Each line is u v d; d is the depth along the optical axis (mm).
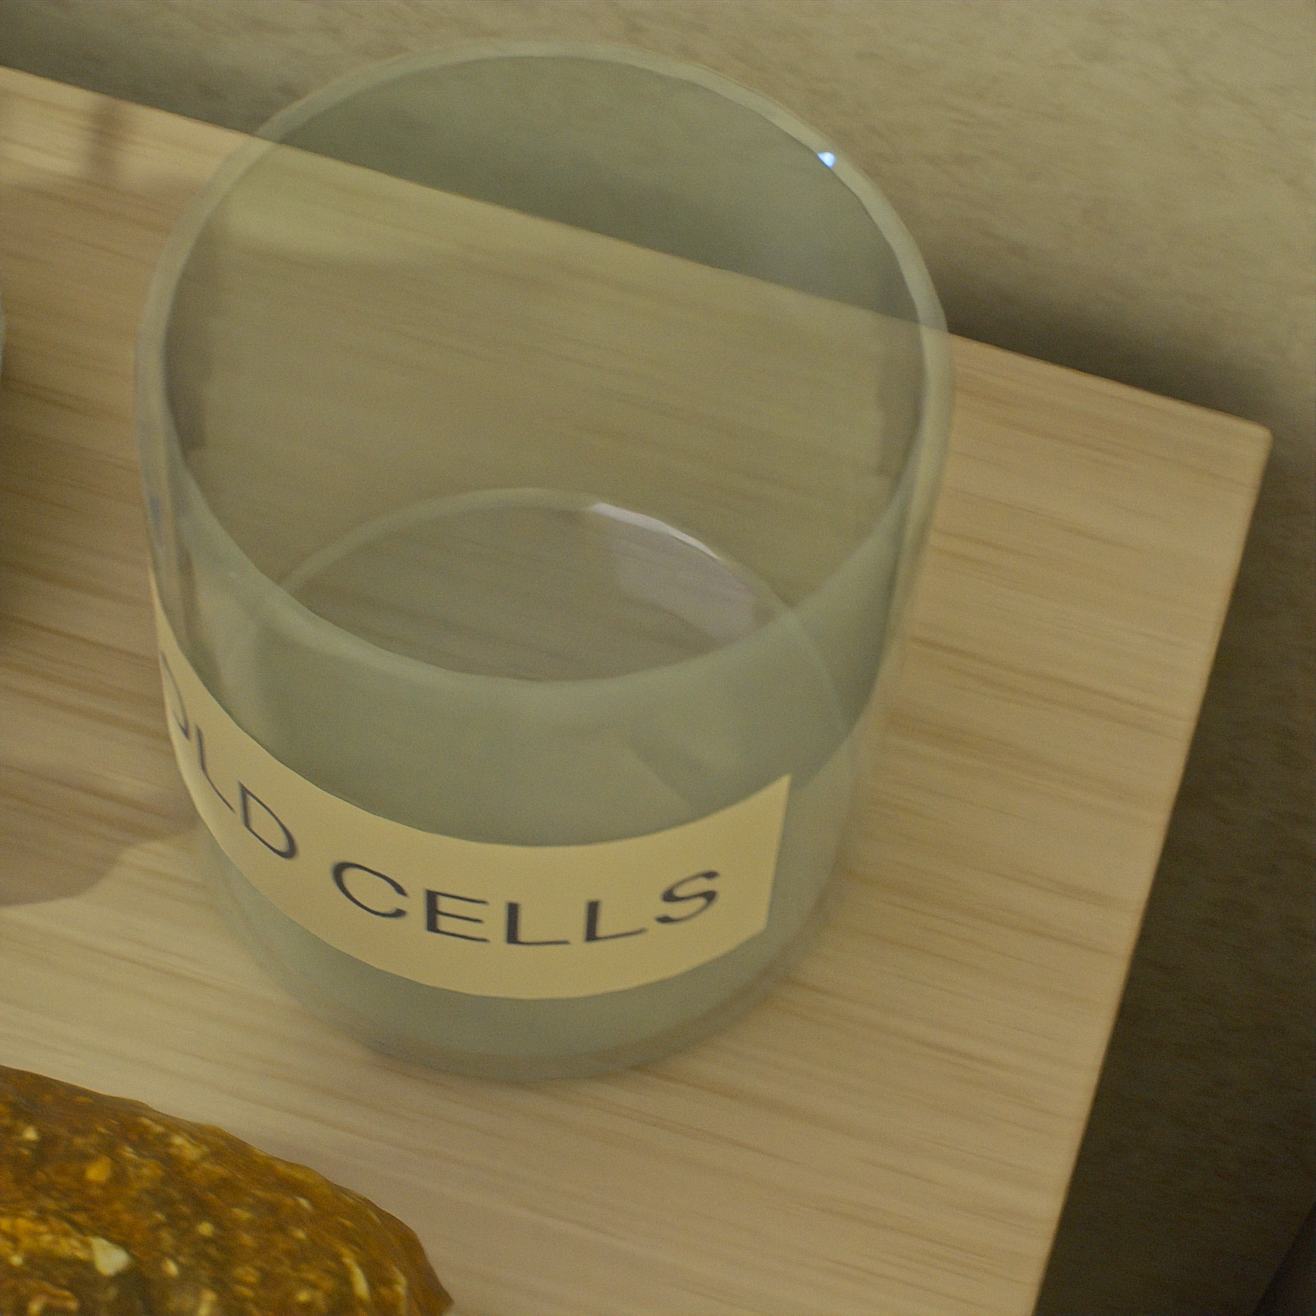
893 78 524
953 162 536
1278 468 575
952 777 514
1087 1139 795
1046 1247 482
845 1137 487
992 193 539
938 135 531
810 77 529
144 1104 435
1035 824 511
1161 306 550
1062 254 546
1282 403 561
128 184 551
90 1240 399
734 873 446
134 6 559
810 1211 482
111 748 506
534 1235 477
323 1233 423
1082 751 517
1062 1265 854
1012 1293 478
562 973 455
